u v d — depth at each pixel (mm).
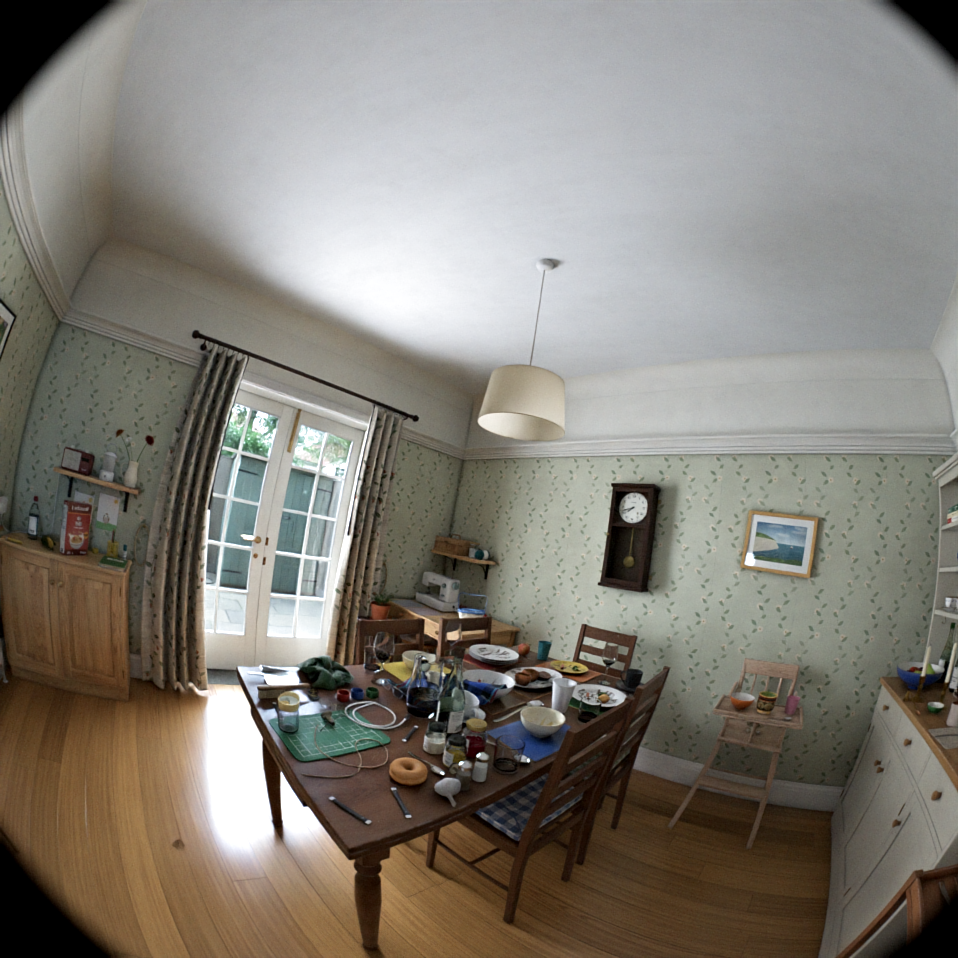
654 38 451
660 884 834
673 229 1203
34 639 751
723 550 1945
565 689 1269
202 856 553
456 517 3487
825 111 425
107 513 1418
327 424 2811
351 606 2646
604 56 558
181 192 1006
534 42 547
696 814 1313
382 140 952
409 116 849
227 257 1589
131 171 737
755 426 1949
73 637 974
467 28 508
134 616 1501
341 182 1153
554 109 790
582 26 467
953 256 531
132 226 1108
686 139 778
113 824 396
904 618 1112
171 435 1750
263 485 2437
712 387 2178
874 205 633
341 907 608
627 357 2332
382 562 2855
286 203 1241
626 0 346
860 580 1357
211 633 2062
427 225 1424
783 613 1620
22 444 915
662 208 1113
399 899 726
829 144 531
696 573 2022
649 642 2101
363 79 675
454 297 1988
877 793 592
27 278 514
